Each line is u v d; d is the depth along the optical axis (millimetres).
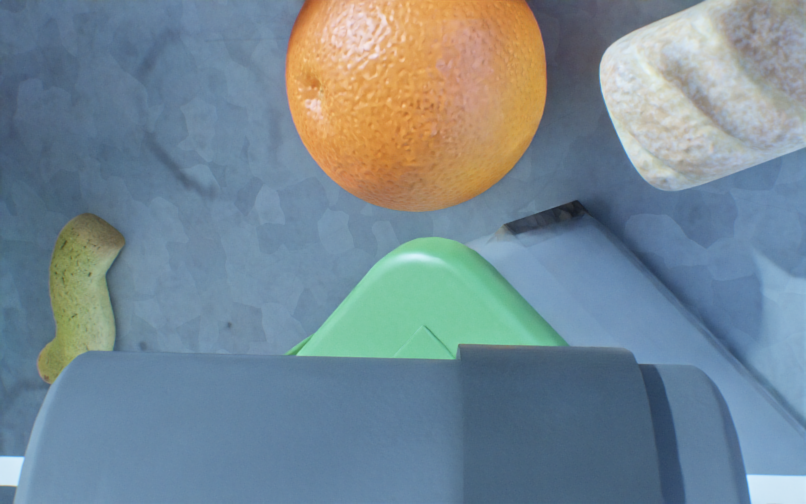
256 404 116
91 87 578
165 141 570
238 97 549
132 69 567
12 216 617
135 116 573
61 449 111
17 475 153
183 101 561
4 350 642
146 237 588
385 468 110
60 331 605
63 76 583
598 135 490
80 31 573
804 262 471
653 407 116
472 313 414
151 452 111
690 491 109
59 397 116
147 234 588
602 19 477
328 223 548
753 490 154
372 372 121
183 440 112
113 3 562
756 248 477
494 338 413
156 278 592
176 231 581
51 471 110
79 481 109
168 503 108
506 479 108
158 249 587
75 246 589
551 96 493
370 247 543
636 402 114
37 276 621
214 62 549
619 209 494
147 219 585
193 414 114
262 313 574
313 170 544
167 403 115
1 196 617
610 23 476
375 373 121
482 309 412
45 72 586
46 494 108
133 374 119
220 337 587
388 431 113
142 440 112
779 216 470
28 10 581
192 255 581
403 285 422
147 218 585
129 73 568
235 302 578
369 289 427
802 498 152
